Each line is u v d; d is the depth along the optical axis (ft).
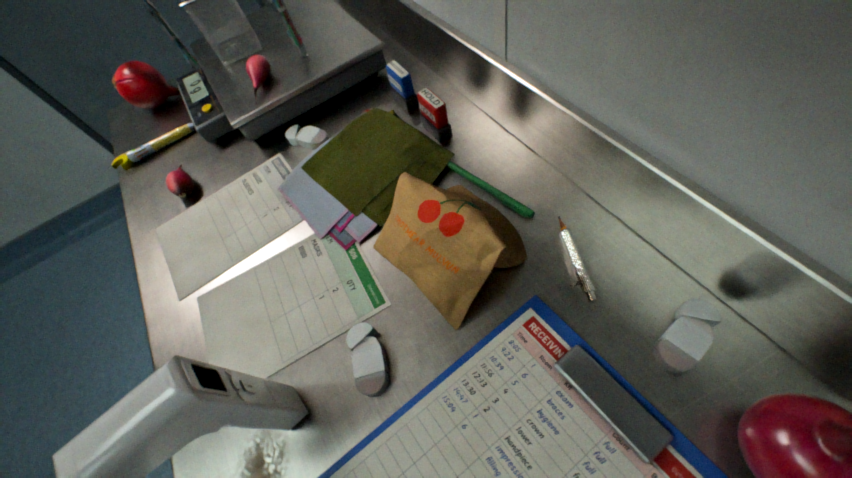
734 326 1.085
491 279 1.294
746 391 0.998
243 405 0.872
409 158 1.550
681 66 0.885
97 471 0.691
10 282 5.720
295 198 1.623
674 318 1.125
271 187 1.717
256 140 1.922
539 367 1.108
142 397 0.729
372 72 1.949
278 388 1.093
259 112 1.752
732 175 0.930
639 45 0.946
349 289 1.367
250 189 1.734
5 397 4.678
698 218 1.026
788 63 0.708
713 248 1.040
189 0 1.728
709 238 1.032
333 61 1.842
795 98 0.730
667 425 0.982
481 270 1.110
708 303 1.084
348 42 1.909
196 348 1.356
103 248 5.749
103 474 0.697
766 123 0.798
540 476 0.971
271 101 1.758
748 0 0.706
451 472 1.010
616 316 1.157
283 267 1.471
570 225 1.349
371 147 1.608
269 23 2.167
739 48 0.763
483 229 1.105
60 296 5.392
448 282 1.156
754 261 0.952
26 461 4.199
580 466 0.967
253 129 1.809
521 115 1.482
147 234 1.705
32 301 5.437
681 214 1.069
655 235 1.212
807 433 0.765
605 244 1.287
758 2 0.695
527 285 1.260
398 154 1.558
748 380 1.010
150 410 0.715
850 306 0.811
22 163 5.096
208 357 1.325
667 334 1.059
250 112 1.742
